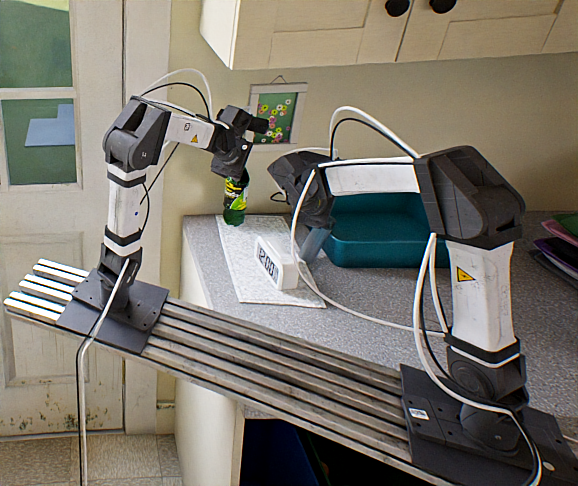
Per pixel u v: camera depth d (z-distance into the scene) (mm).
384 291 1285
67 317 1137
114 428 1961
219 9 1120
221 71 1376
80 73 1361
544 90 1443
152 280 1654
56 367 1826
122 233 1064
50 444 1929
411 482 1525
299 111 1417
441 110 1454
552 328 1208
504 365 877
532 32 1037
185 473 1753
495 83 1428
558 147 1516
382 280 1318
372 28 1016
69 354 1803
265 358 1057
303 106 1411
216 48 1148
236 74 1382
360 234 1478
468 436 915
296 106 1410
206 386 1033
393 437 933
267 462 1764
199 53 1352
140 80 1358
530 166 1539
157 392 1893
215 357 1081
